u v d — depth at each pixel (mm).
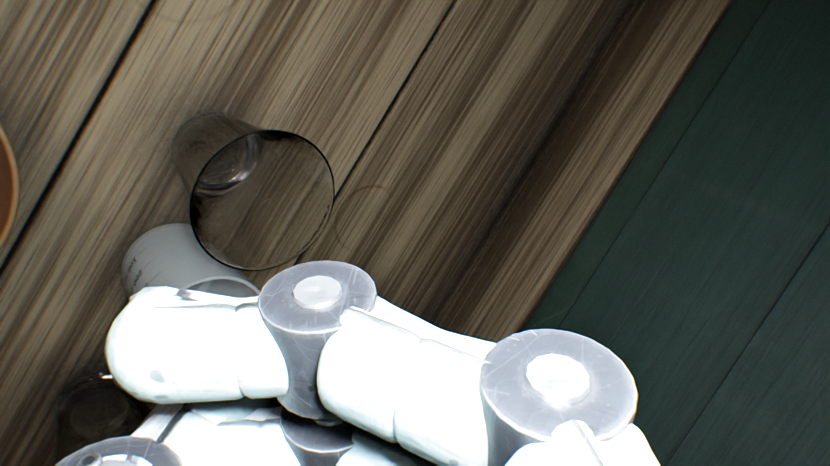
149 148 429
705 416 465
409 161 563
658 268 530
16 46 363
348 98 501
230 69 438
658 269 529
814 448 416
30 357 442
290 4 443
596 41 636
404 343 63
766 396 444
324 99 489
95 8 377
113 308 462
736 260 492
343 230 553
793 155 491
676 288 514
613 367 60
